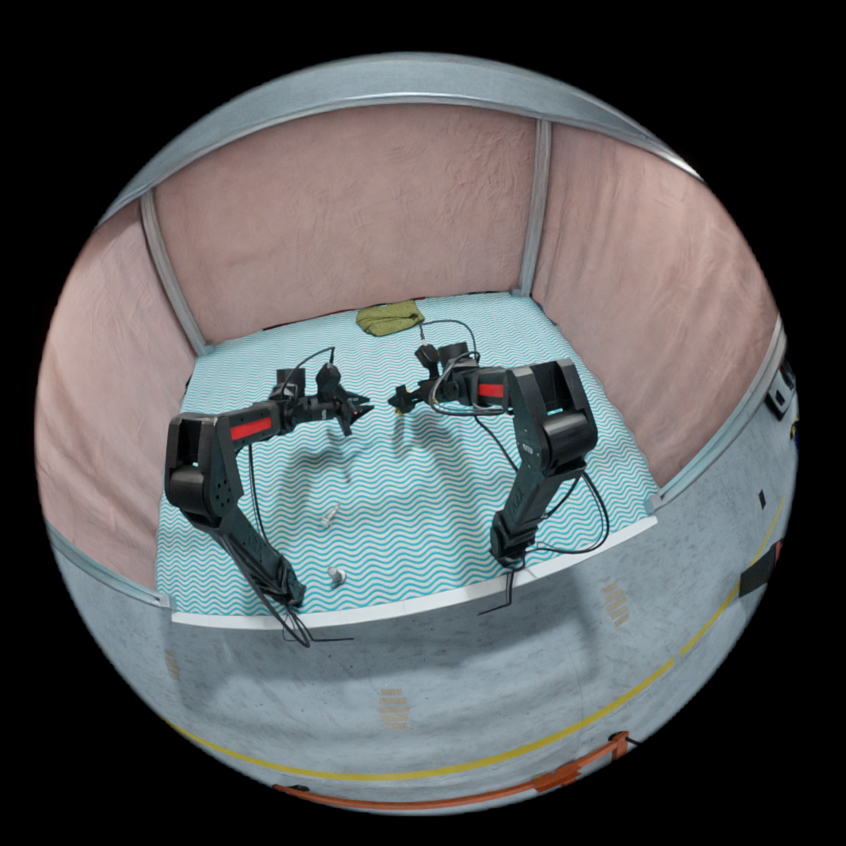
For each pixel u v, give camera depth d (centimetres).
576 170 60.9
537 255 105.8
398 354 98.2
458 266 107.9
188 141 90.2
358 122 55.9
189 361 97.2
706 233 29.8
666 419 63.6
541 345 100.4
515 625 115.4
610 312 75.5
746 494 132.6
